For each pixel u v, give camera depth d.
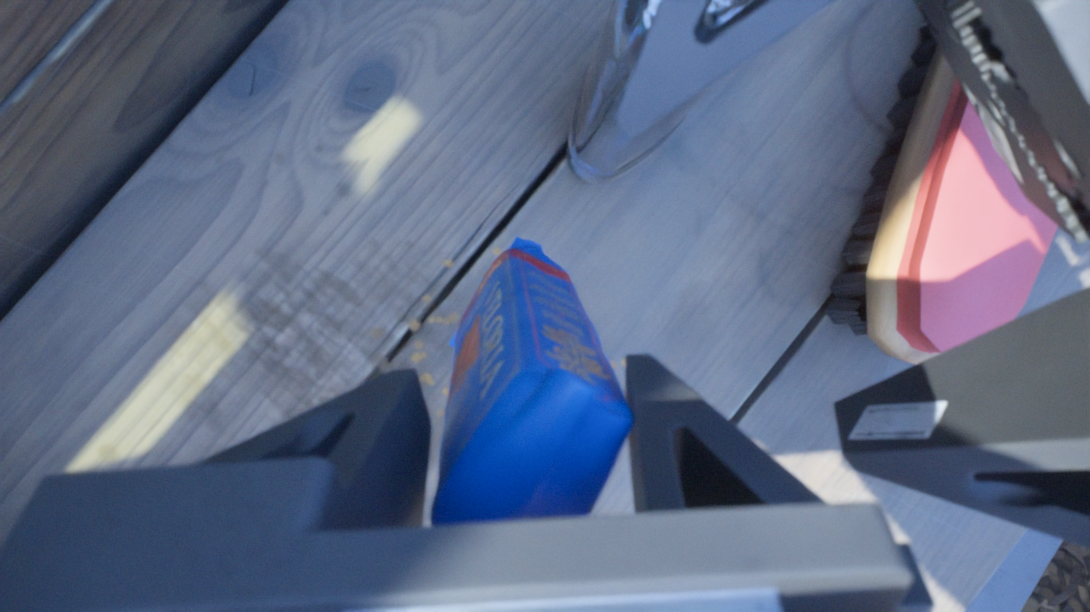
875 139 0.329
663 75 0.107
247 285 0.312
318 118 0.316
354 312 0.314
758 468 0.104
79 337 0.307
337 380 0.313
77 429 0.306
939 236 0.264
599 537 0.070
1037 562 0.942
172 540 0.073
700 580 0.066
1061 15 0.071
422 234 0.317
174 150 0.312
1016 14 0.079
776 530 0.069
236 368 0.310
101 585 0.070
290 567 0.070
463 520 0.109
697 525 0.070
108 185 0.316
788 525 0.070
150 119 0.308
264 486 0.077
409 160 0.317
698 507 0.119
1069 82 0.076
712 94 0.326
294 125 0.315
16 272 0.305
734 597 0.068
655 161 0.323
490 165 0.319
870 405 0.131
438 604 0.068
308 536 0.073
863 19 0.331
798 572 0.066
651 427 0.111
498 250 0.317
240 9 0.306
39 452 0.305
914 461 0.117
